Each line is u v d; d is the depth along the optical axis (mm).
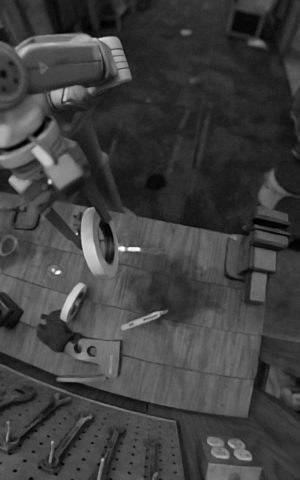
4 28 327
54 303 666
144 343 623
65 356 610
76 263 711
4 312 584
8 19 1735
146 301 666
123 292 677
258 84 2371
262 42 2710
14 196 810
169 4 3447
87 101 401
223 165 1914
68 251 726
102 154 967
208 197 1802
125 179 1880
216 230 1700
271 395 561
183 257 711
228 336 622
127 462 275
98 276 331
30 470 203
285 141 2024
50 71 163
